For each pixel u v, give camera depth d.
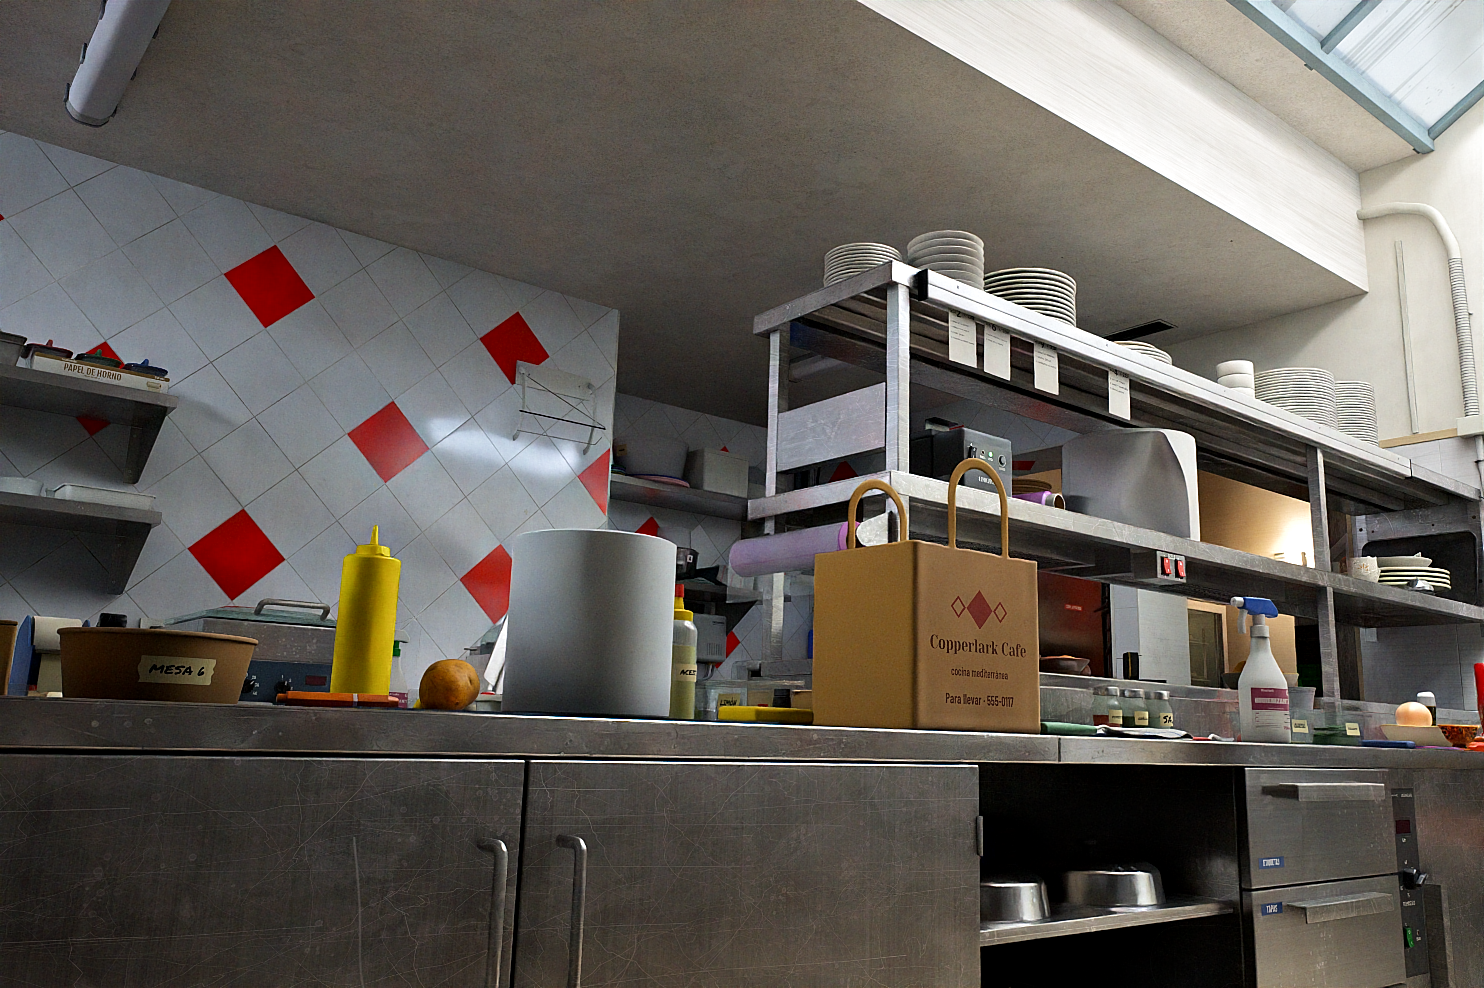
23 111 3.142
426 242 3.915
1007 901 1.630
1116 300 4.239
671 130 3.138
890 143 3.171
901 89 2.906
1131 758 1.758
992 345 2.202
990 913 1.618
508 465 4.092
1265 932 1.923
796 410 2.244
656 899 1.197
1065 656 2.381
